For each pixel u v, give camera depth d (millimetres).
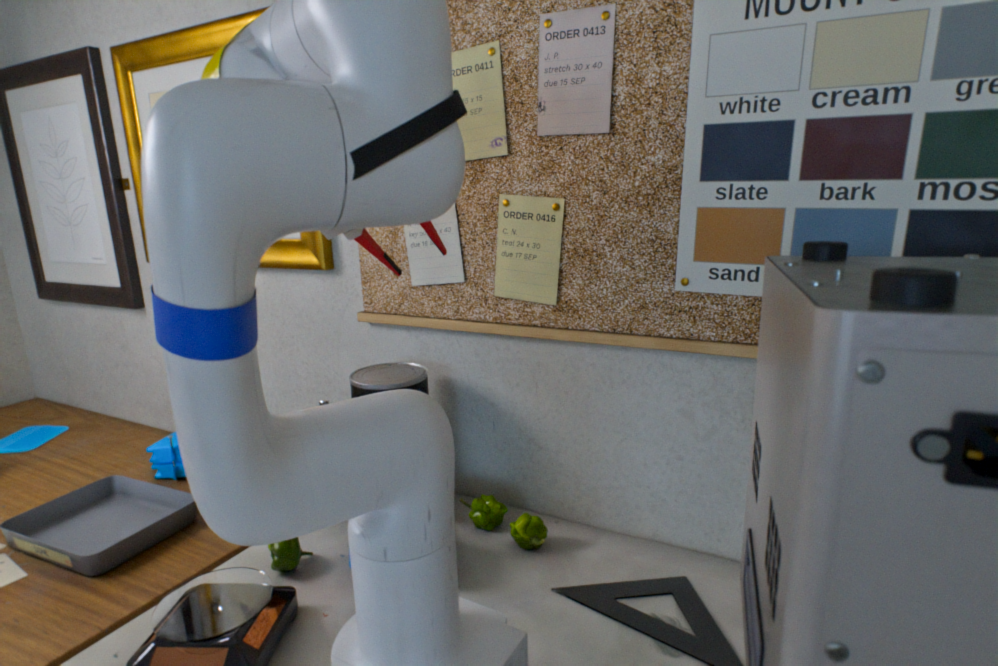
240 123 278
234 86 286
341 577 676
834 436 198
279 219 304
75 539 806
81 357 1297
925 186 517
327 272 894
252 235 297
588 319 697
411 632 426
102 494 908
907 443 189
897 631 203
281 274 942
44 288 1272
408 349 852
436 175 340
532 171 688
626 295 668
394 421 398
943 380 182
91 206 1125
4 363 1380
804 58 537
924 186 517
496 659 451
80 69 1039
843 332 190
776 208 576
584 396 735
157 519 851
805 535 210
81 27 1041
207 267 284
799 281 264
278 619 573
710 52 572
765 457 323
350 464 373
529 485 805
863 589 203
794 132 554
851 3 512
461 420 836
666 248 635
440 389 841
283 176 291
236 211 284
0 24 1157
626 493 738
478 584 657
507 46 669
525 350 761
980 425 179
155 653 526
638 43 603
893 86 512
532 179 691
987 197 498
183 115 272
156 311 306
